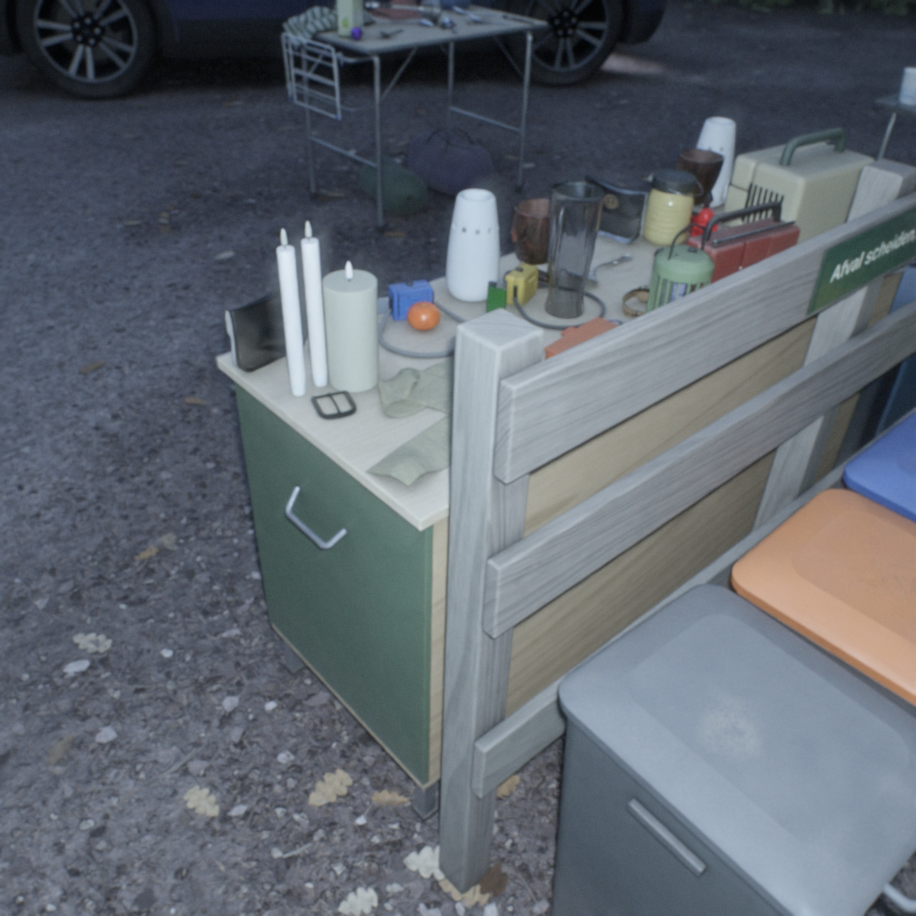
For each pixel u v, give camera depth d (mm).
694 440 1086
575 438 869
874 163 1212
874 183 1202
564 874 1150
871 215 1129
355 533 1171
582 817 1040
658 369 917
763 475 1698
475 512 884
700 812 834
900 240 1203
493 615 937
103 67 4938
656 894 972
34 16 4604
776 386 1196
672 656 977
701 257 1257
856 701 932
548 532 940
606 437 1203
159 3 4665
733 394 1421
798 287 1056
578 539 978
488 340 767
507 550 915
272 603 1553
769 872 785
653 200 1618
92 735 1556
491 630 952
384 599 1182
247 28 4838
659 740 890
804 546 1131
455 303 1437
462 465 869
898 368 1982
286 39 3260
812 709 922
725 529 1698
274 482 1322
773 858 793
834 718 913
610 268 1566
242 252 3264
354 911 1316
